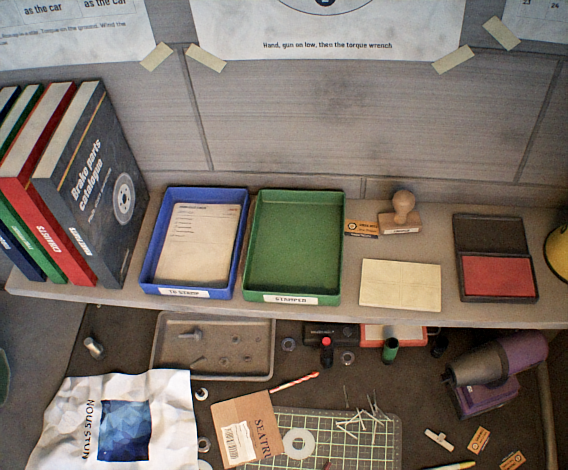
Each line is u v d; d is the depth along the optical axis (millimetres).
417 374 940
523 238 690
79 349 1016
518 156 646
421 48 530
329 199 743
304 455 859
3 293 1170
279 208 753
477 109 591
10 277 715
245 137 677
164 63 583
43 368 1045
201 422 912
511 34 496
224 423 904
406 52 537
